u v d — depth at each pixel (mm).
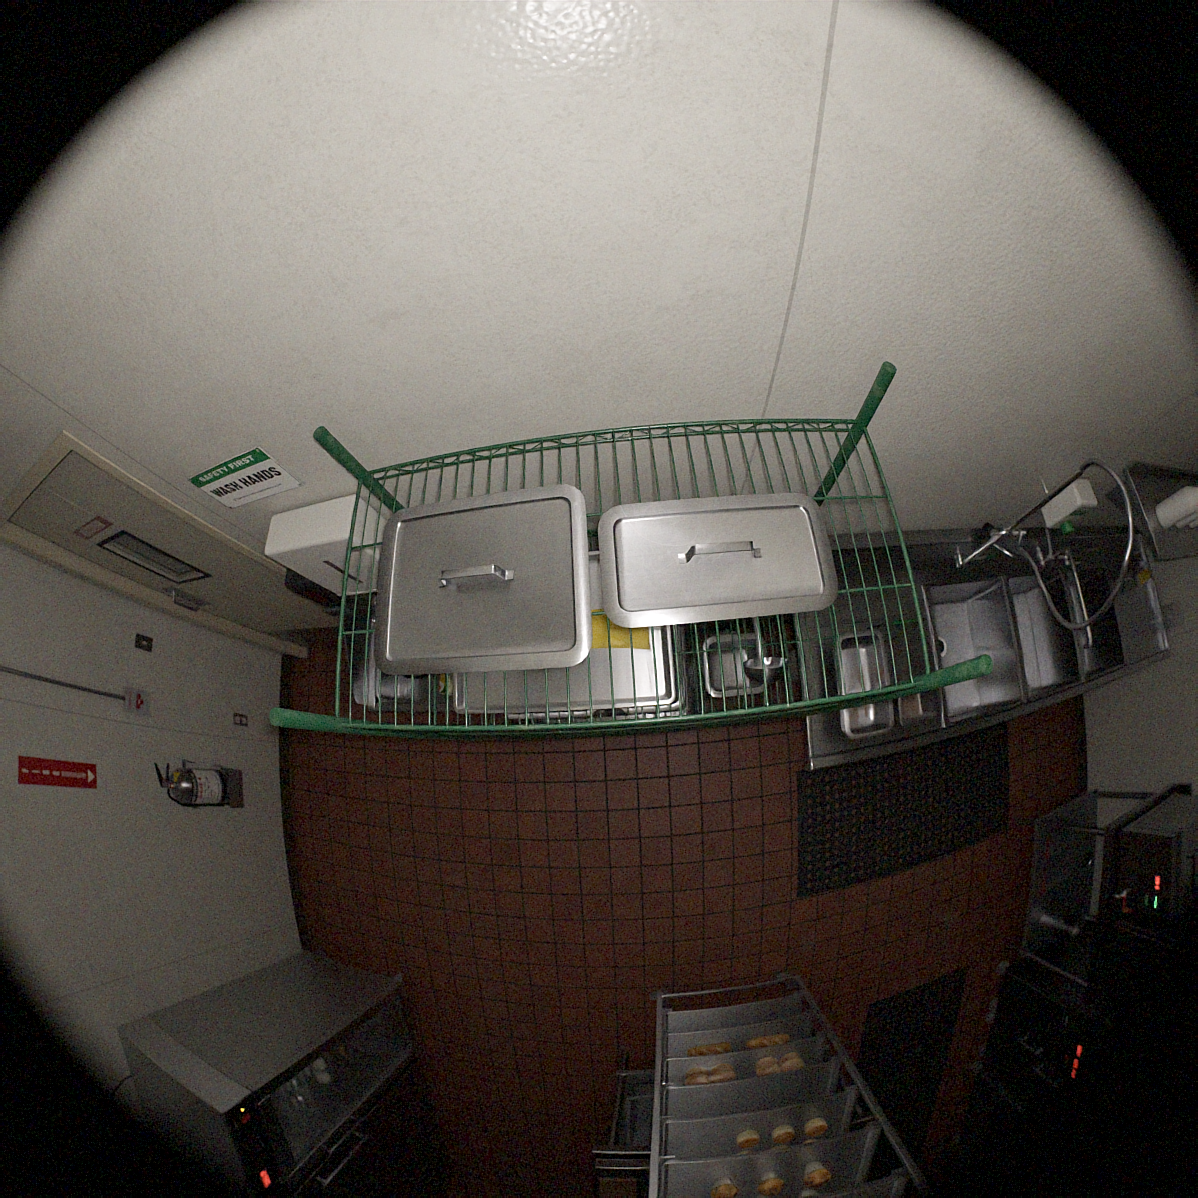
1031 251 266
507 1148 1424
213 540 1110
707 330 548
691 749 2175
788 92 199
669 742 2201
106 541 951
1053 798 1634
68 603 1008
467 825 2208
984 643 1431
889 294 430
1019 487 866
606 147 289
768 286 461
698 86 212
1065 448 651
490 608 645
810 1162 482
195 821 1547
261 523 957
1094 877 1208
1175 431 427
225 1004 1056
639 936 1921
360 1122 904
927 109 165
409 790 2299
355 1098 1068
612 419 744
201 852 1515
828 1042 1488
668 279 465
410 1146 1102
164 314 341
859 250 374
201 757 1716
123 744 1221
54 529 787
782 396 674
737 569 612
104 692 1153
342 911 2118
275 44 111
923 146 207
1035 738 1791
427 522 701
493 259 425
